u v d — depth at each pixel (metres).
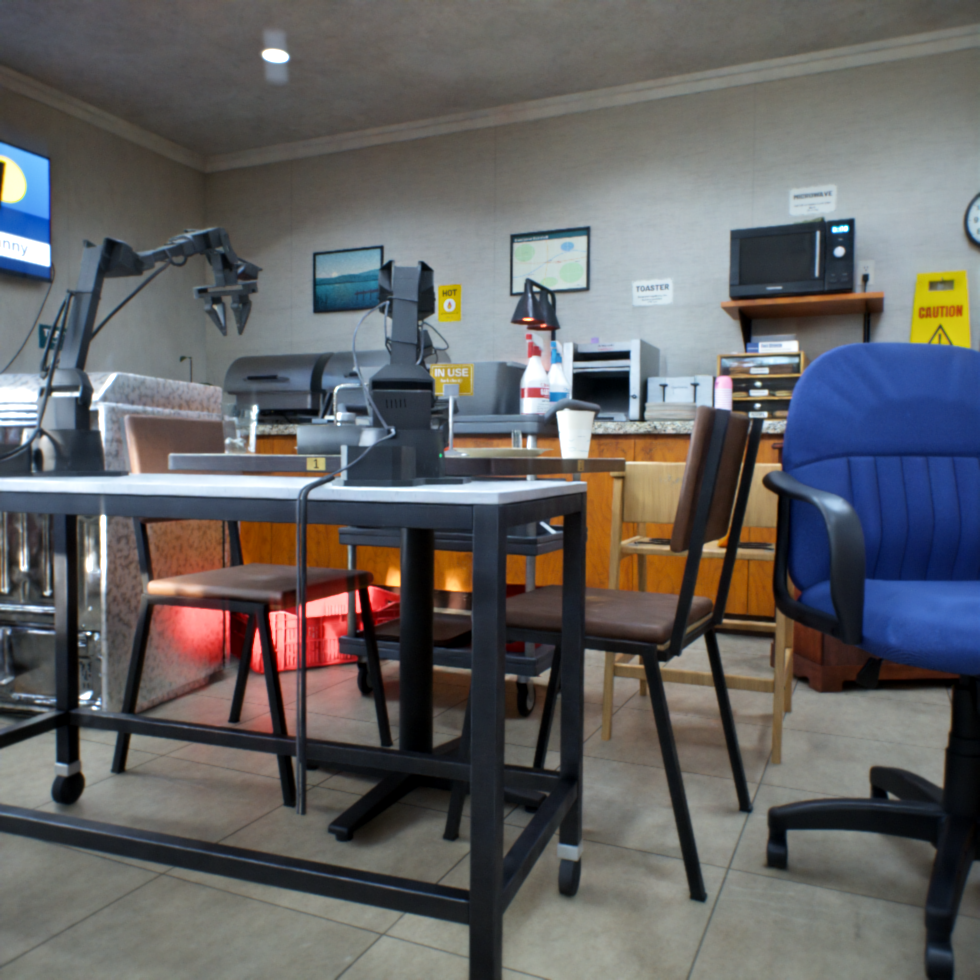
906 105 3.895
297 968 1.257
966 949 1.323
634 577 3.793
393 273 1.471
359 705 2.587
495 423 2.426
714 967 1.269
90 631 2.346
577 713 1.450
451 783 1.882
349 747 1.605
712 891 1.493
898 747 2.255
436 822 1.764
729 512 1.783
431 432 1.276
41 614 2.365
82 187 4.717
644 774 2.044
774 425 3.509
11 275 4.346
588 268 4.516
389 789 1.811
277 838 1.683
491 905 1.040
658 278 4.383
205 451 2.218
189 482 1.238
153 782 1.963
